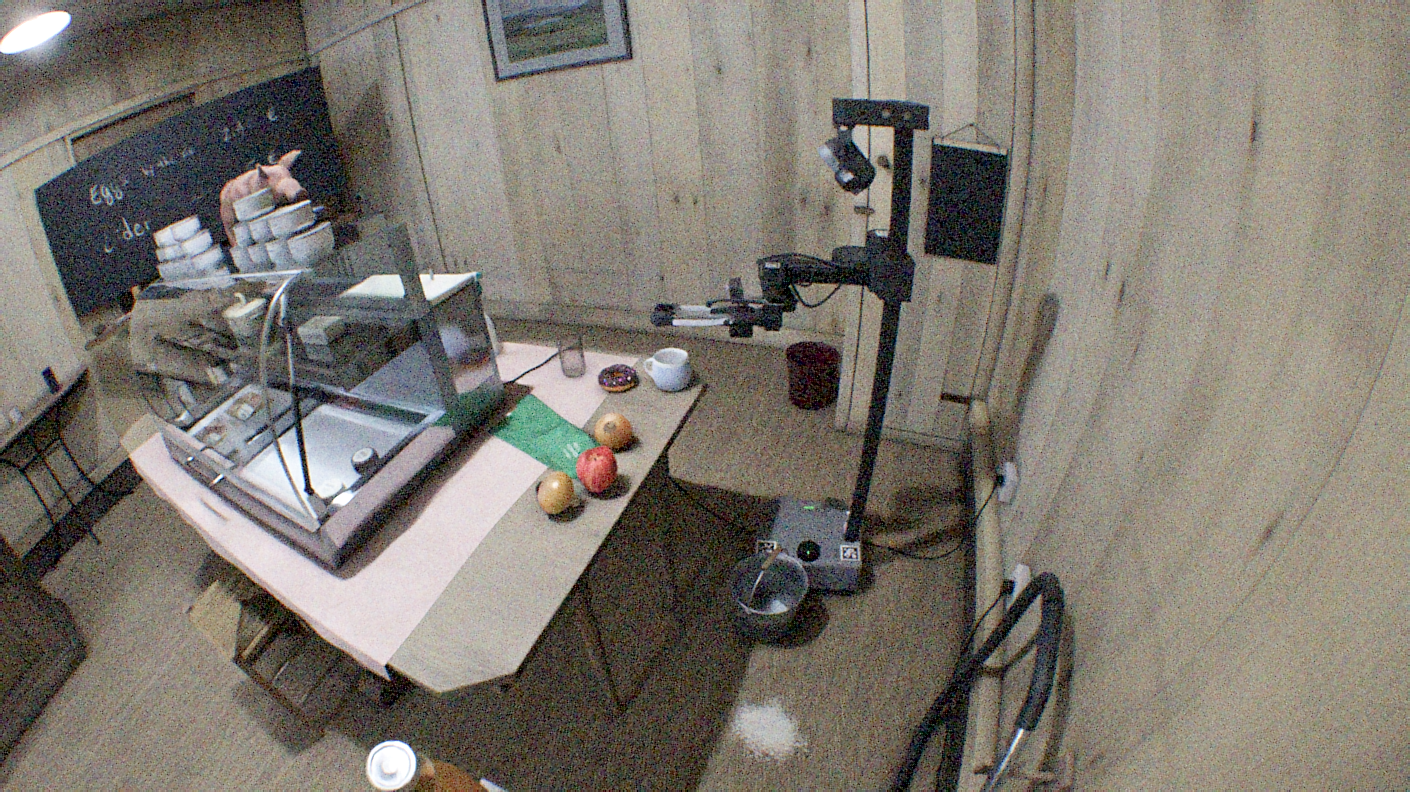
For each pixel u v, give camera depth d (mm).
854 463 2111
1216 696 284
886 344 1190
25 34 683
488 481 1135
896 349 1960
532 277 3377
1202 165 399
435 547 987
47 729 1063
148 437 1509
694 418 2479
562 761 1263
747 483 2093
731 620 1597
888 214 1682
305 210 803
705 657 1500
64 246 1726
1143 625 491
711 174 2525
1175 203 494
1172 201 502
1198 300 454
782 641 1509
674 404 1301
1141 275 635
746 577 1580
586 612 1060
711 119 2350
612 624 1632
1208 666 318
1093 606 667
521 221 3156
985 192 1463
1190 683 340
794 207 2450
